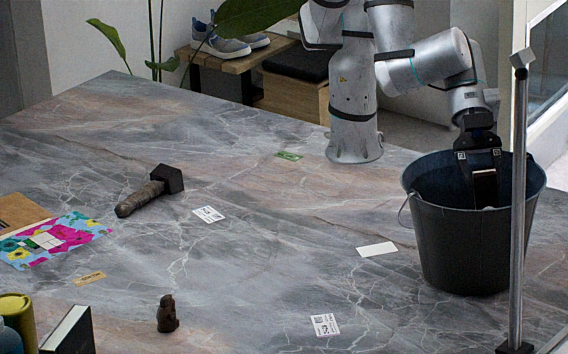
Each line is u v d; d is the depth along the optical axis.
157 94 4.350
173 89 4.380
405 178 3.244
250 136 4.041
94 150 4.004
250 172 3.831
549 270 3.295
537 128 5.435
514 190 2.831
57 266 3.416
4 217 3.651
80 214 3.650
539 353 3.004
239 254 3.429
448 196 3.363
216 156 3.932
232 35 5.018
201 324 3.152
